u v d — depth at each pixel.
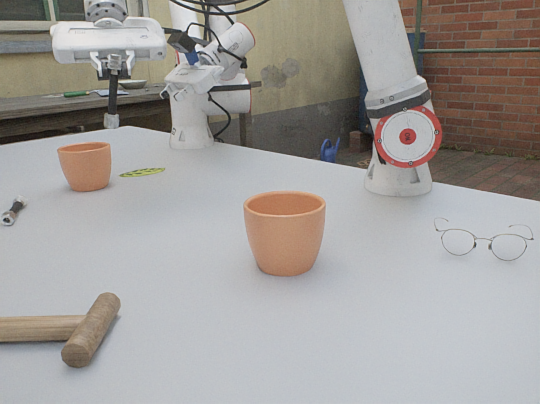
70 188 1.179
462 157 4.383
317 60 4.309
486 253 0.751
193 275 0.713
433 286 0.658
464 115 4.544
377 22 0.830
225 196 1.075
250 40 1.298
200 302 0.638
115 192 1.134
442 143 4.760
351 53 4.666
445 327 0.564
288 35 3.972
